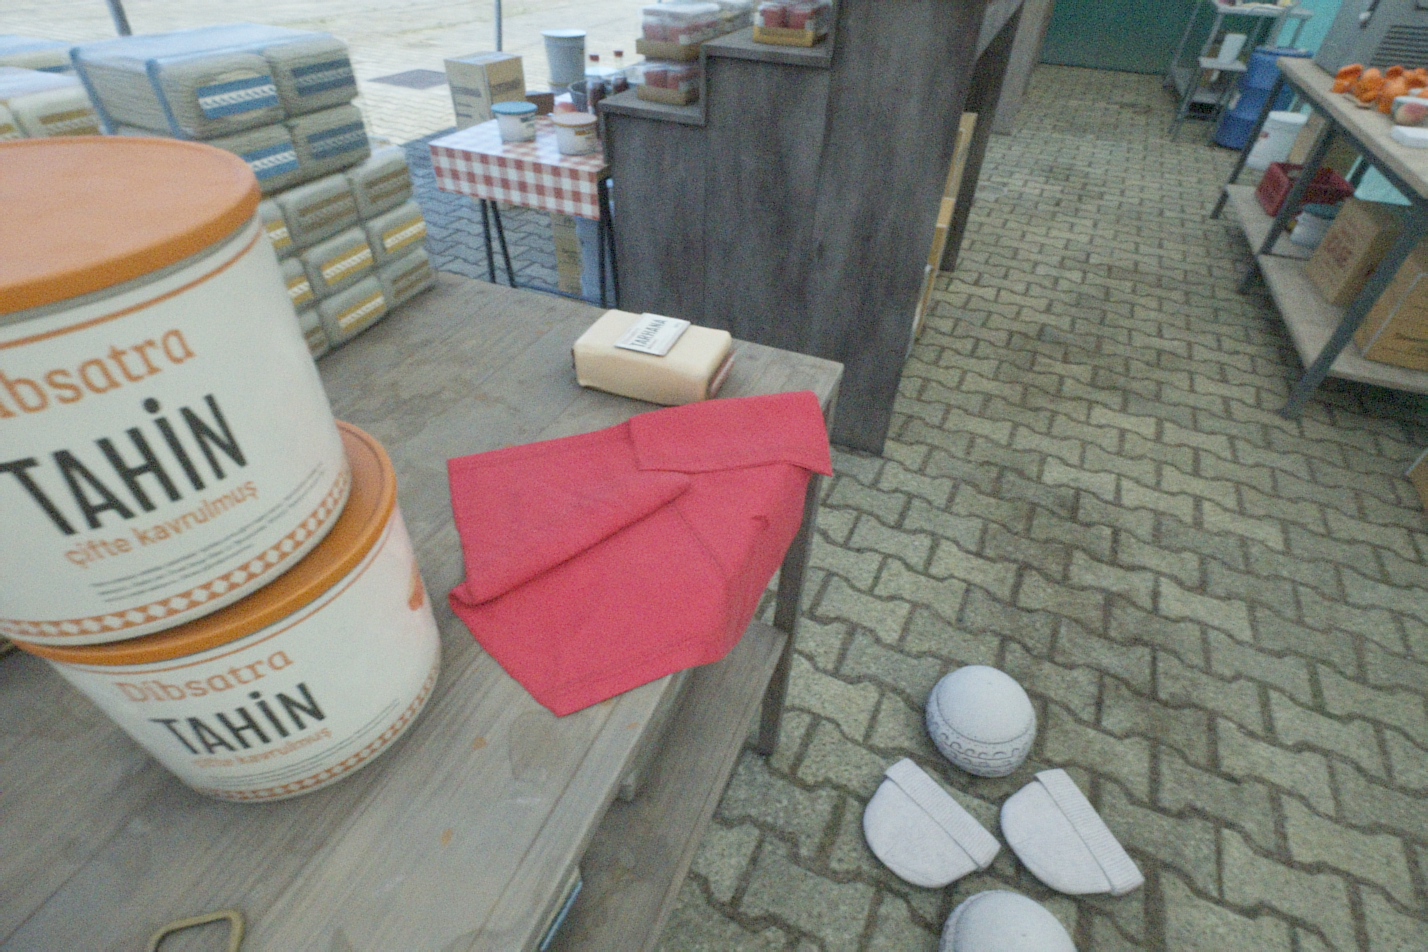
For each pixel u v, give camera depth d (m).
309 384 0.359
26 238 0.258
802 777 1.429
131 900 0.399
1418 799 1.435
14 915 0.392
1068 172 4.692
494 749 0.475
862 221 1.833
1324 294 2.832
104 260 0.243
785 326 2.108
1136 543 1.983
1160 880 1.301
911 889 1.274
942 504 2.085
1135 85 7.040
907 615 1.763
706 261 2.080
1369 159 2.428
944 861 1.276
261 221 0.325
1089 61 7.624
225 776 0.415
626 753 0.476
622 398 0.805
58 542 0.283
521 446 0.727
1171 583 1.869
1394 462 2.314
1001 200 4.213
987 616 1.765
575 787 0.457
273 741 0.403
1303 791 1.438
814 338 2.095
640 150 1.951
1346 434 2.430
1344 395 2.626
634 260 2.174
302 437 0.351
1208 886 1.293
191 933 0.388
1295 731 1.543
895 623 1.739
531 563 0.582
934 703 1.464
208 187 0.305
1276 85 3.627
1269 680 1.643
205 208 0.286
